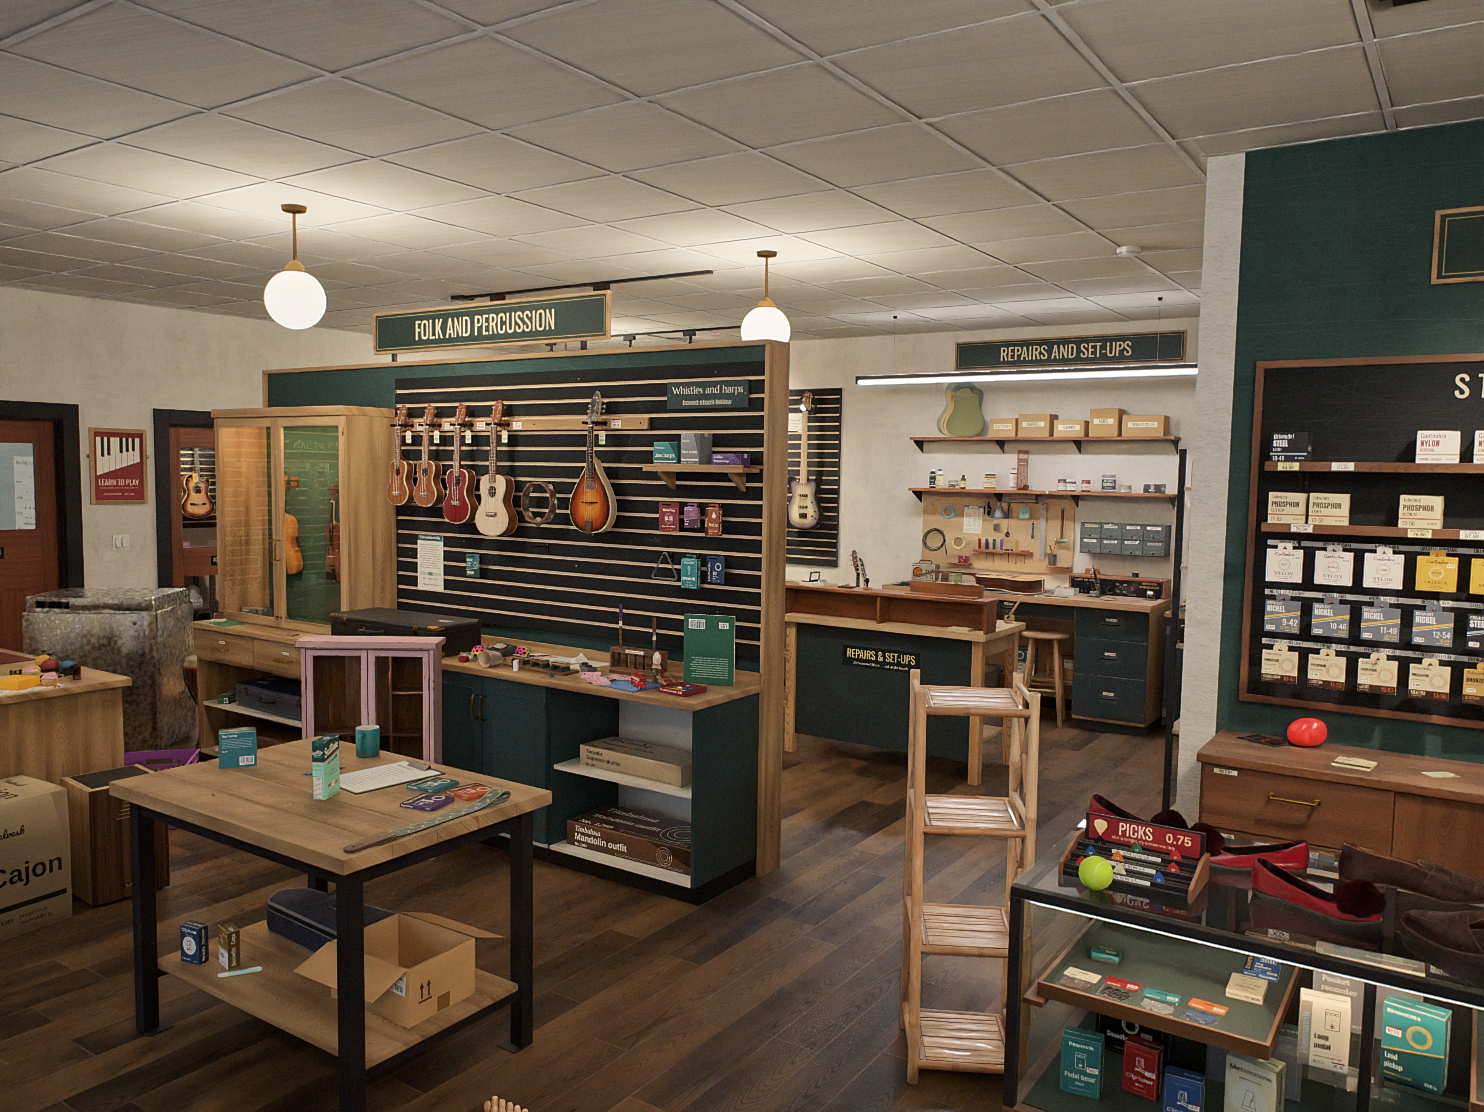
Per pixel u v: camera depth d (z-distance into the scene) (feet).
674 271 20.580
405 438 19.769
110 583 25.795
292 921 11.917
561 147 12.670
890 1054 11.210
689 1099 10.356
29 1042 11.184
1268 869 7.400
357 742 12.138
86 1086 10.416
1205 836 7.598
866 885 15.763
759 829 15.949
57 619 21.344
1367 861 7.401
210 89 10.874
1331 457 12.041
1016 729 11.340
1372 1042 6.442
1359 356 11.897
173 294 24.445
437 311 19.454
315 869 9.610
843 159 12.986
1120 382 26.430
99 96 11.142
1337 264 11.962
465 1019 10.568
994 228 16.535
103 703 15.716
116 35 9.526
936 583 21.330
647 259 19.432
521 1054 11.101
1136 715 24.749
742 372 15.672
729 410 15.834
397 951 11.458
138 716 21.705
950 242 17.597
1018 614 26.141
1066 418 27.202
